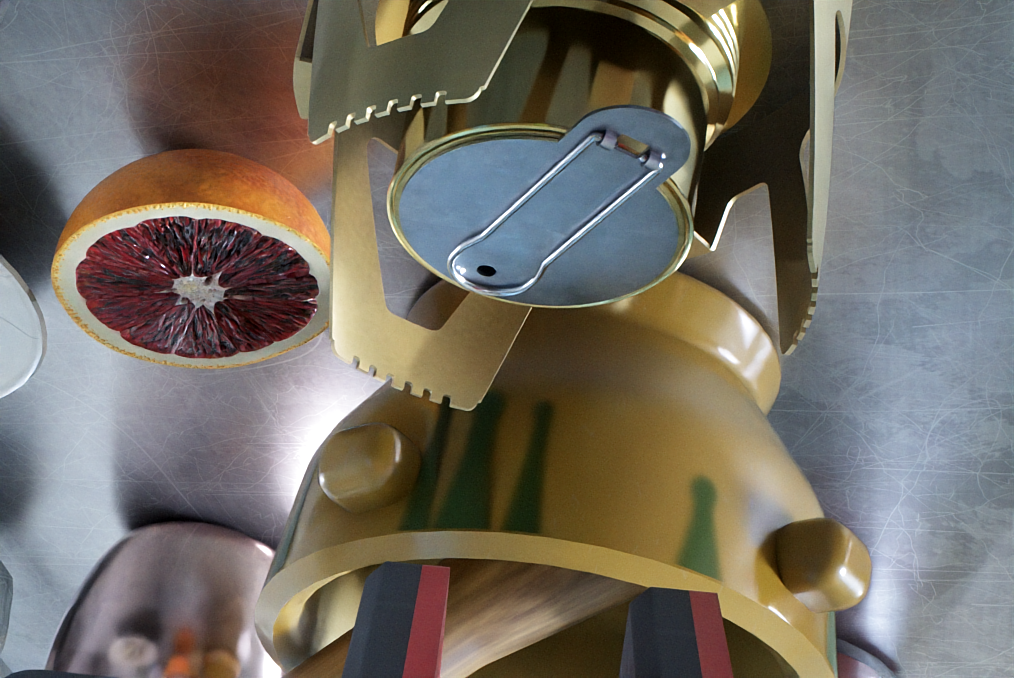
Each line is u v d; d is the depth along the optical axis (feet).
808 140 1.517
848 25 1.362
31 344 1.918
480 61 1.210
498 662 1.919
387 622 0.707
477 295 1.546
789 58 1.445
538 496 1.524
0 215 1.839
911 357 1.729
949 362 1.724
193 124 1.661
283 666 1.795
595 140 1.263
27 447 2.230
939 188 1.533
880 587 2.093
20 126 1.714
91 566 2.470
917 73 1.431
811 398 1.816
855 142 1.508
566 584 1.712
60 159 1.744
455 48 1.222
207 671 2.163
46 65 1.635
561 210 1.342
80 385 2.082
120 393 2.079
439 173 1.336
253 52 1.566
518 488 1.530
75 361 2.042
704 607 0.731
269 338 1.736
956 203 1.543
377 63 1.252
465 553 1.534
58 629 2.286
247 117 1.638
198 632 2.177
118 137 1.698
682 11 1.316
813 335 1.732
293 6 1.510
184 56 1.588
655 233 1.342
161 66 1.604
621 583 1.722
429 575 0.750
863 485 1.926
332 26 1.313
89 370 2.051
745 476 1.567
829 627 1.605
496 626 1.722
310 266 1.639
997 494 1.889
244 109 1.629
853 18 1.398
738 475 1.564
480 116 1.298
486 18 1.223
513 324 1.537
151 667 2.164
